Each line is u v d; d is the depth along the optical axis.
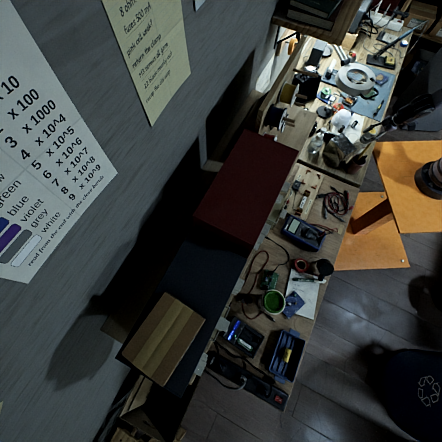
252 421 1.482
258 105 0.915
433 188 1.200
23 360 0.412
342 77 0.956
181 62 0.446
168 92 0.451
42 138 0.270
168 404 1.498
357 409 1.515
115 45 0.304
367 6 1.343
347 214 1.110
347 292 1.768
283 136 0.885
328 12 0.734
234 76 0.728
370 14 1.579
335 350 1.631
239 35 0.631
